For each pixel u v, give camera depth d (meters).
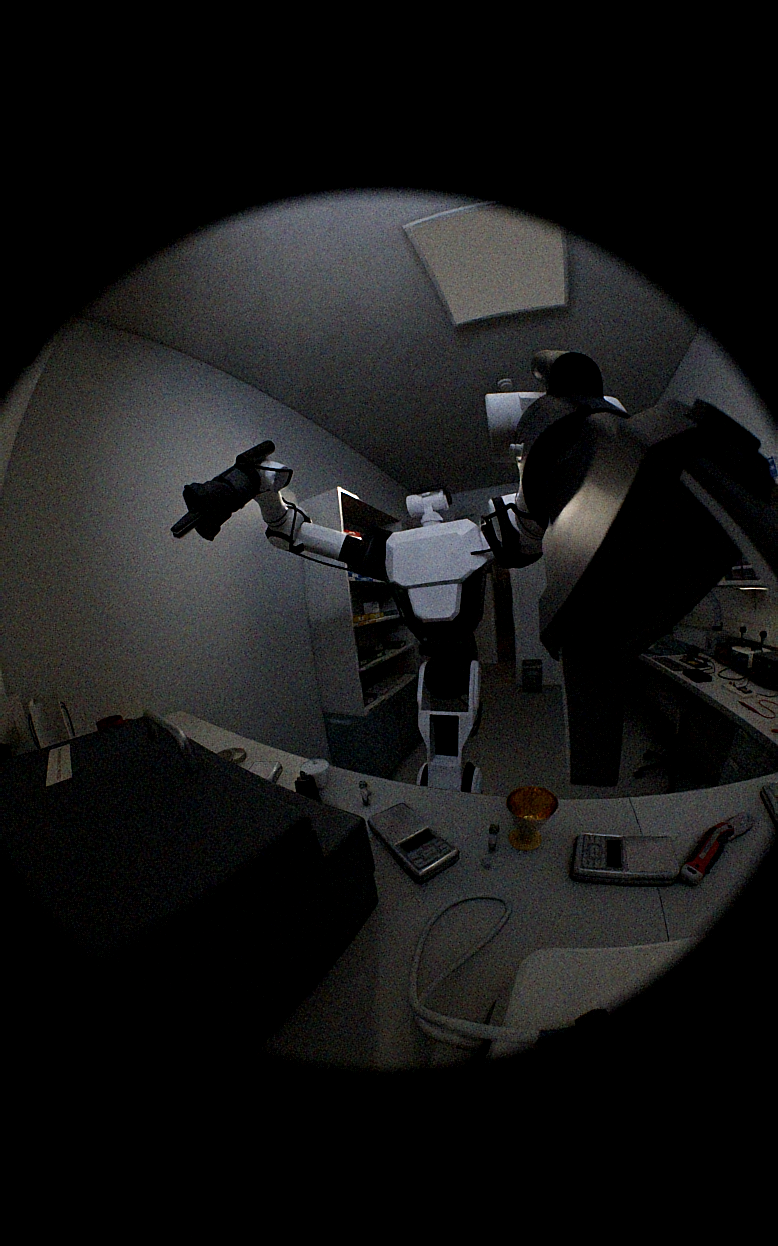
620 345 0.650
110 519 0.633
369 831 0.315
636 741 1.467
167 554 0.853
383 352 1.021
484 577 0.724
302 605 1.542
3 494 0.262
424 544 0.664
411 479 2.837
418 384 1.309
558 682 3.021
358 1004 0.088
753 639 0.609
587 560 0.074
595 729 0.082
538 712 2.408
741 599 0.719
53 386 0.277
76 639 0.549
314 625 1.558
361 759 1.541
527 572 3.057
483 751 1.939
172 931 0.051
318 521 1.450
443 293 0.604
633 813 0.222
